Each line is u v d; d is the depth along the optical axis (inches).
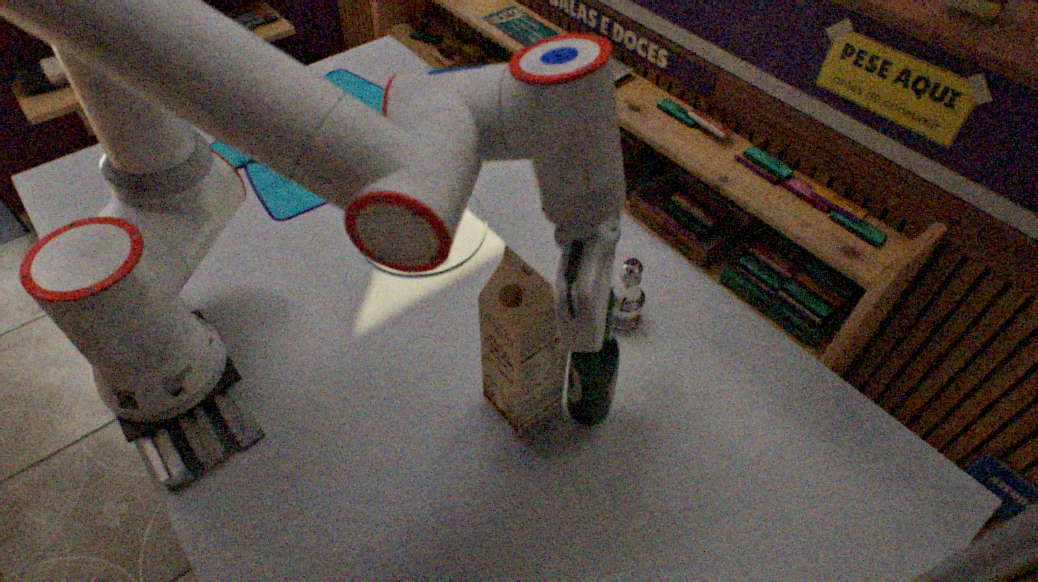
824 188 36.98
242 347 35.02
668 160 48.20
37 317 71.49
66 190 43.09
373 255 19.22
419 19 62.82
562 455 31.06
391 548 28.23
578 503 29.55
